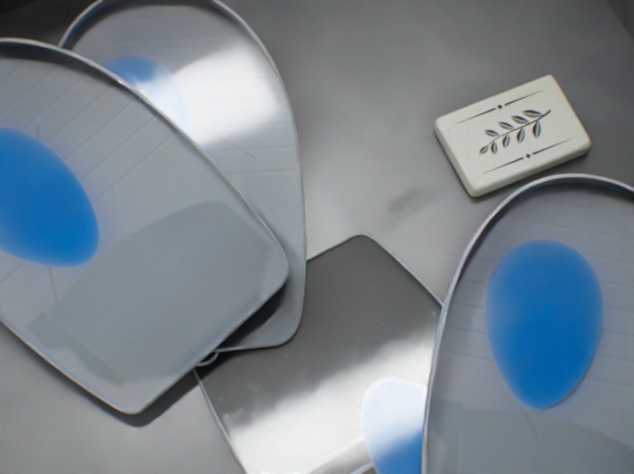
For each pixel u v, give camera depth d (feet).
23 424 1.177
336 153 1.263
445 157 1.264
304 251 1.210
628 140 1.273
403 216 1.245
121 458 1.169
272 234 1.177
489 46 1.302
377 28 1.306
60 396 1.185
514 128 1.250
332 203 1.247
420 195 1.252
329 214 1.244
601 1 1.320
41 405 1.182
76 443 1.172
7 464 1.166
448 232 1.240
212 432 1.178
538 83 1.265
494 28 1.308
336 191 1.251
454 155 1.242
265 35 1.301
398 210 1.246
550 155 1.242
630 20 1.291
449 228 1.242
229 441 1.162
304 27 1.305
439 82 1.289
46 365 1.194
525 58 1.298
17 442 1.172
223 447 1.174
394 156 1.264
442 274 1.227
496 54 1.299
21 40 1.204
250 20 1.306
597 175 1.261
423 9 1.313
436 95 1.284
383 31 1.305
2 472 1.163
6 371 1.192
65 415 1.180
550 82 1.265
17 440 1.172
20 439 1.173
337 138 1.268
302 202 1.221
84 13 1.246
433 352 1.178
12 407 1.181
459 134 1.247
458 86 1.288
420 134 1.271
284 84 1.285
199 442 1.175
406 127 1.273
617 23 1.312
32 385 1.188
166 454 1.171
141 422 1.179
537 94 1.261
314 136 1.269
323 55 1.296
